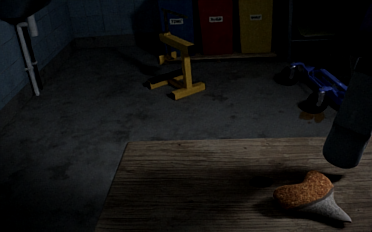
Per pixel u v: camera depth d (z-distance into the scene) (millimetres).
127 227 334
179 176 392
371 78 283
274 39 3336
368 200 337
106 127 2236
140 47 3426
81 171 1877
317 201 328
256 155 412
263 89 2503
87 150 2038
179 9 2819
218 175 388
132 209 354
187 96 2502
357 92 286
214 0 2764
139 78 2821
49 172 1888
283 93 2431
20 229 1549
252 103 2348
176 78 2718
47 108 2515
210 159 413
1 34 2334
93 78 2894
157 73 2875
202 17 2837
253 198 354
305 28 2953
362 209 328
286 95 2404
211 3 2778
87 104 2518
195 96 2492
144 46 3441
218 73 2784
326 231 310
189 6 2802
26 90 2622
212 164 405
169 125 2199
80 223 1560
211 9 2800
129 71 2955
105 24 3417
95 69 3052
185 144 442
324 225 316
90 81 2849
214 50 2963
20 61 2557
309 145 420
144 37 3445
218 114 2264
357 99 285
